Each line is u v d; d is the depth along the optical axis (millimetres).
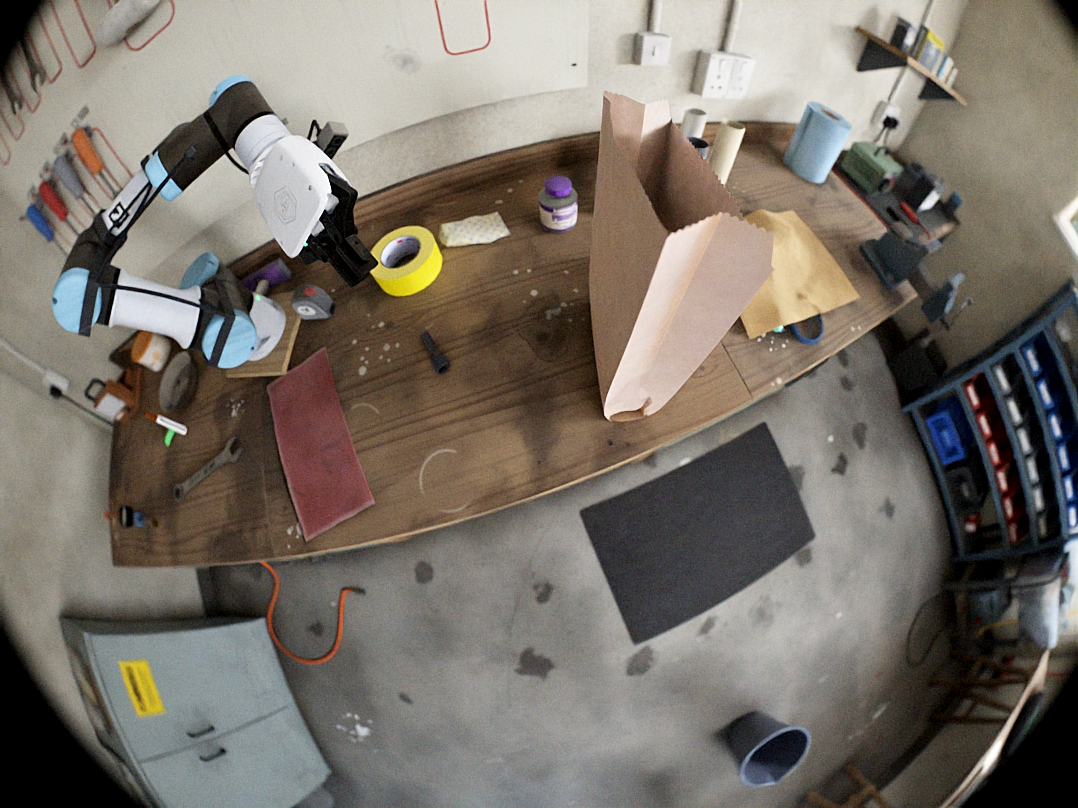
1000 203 538
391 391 500
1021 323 556
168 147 172
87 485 457
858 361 1430
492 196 694
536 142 679
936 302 454
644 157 306
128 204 190
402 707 812
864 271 588
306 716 702
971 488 790
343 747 646
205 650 508
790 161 751
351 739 681
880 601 848
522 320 548
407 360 523
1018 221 465
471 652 960
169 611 601
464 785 613
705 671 869
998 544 588
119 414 433
